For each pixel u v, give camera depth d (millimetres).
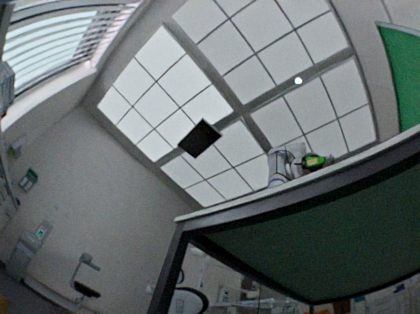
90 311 1673
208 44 2068
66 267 1859
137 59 2327
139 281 2624
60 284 1664
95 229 2474
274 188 451
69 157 2556
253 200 475
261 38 1903
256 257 721
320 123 2425
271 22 1754
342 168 354
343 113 2237
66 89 1990
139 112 2915
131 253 2769
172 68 2350
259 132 2792
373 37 1246
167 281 455
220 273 3138
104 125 3300
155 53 2241
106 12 1609
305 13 1586
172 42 2114
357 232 499
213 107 2630
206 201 4105
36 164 2057
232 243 663
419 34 359
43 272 1556
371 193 381
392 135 1917
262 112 2528
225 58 2149
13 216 1521
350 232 504
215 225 512
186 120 2857
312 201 377
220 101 2549
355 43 1594
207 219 546
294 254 655
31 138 1969
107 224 2671
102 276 2209
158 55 2254
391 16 827
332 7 1463
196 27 1949
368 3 958
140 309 2363
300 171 676
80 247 2163
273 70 2123
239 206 502
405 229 455
